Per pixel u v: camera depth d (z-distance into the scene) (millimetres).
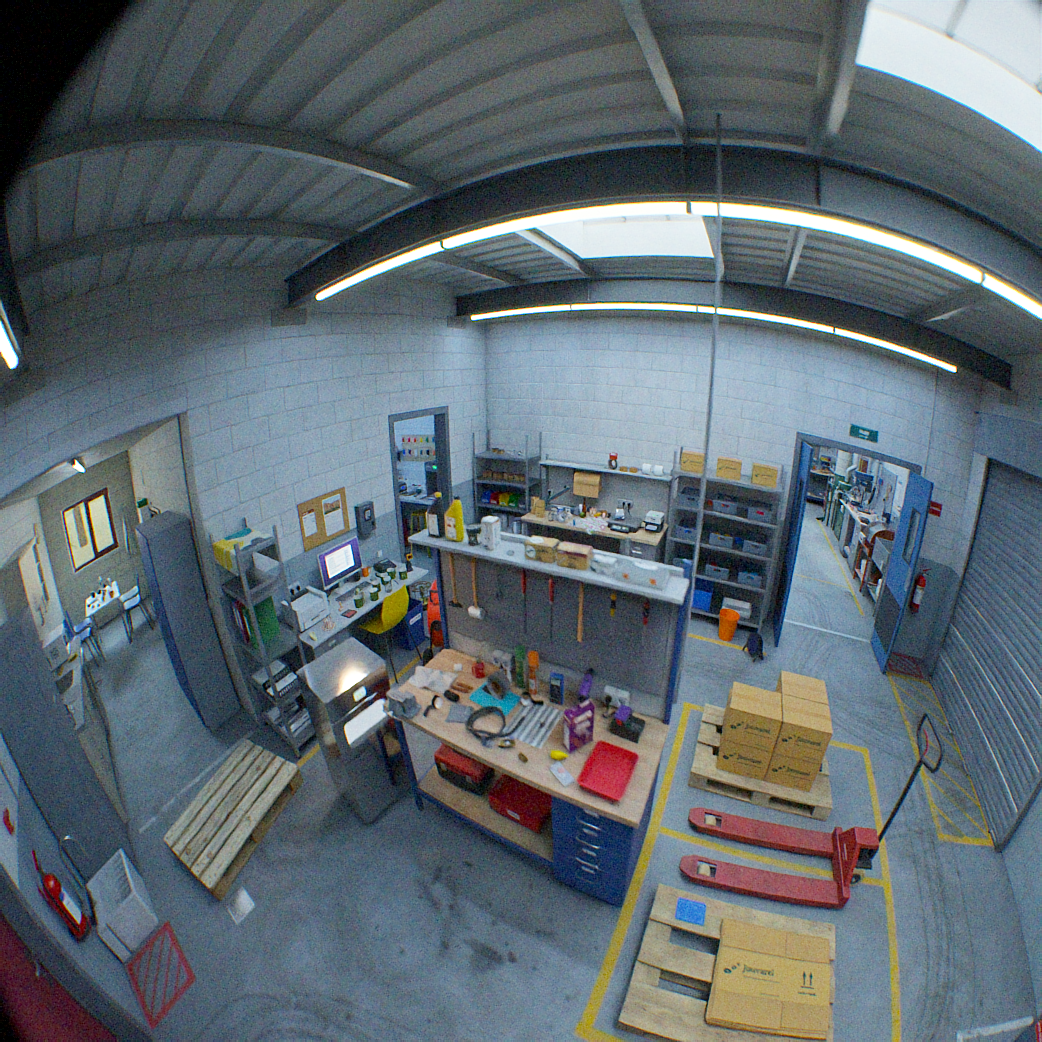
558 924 2119
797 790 2755
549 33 751
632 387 4984
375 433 4059
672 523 5407
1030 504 2234
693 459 4636
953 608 3656
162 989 974
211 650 2879
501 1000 1707
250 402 2564
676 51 805
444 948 1913
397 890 2169
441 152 1497
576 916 2168
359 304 3377
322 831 2405
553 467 5779
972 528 3415
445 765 2638
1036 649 2028
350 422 3700
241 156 864
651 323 4594
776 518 4640
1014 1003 940
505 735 2148
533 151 1655
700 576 4964
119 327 1201
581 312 4868
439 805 2553
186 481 2310
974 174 713
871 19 414
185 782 2344
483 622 2606
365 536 4220
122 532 4332
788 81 803
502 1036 1541
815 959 1650
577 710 2057
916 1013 1286
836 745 3312
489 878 2342
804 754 2644
